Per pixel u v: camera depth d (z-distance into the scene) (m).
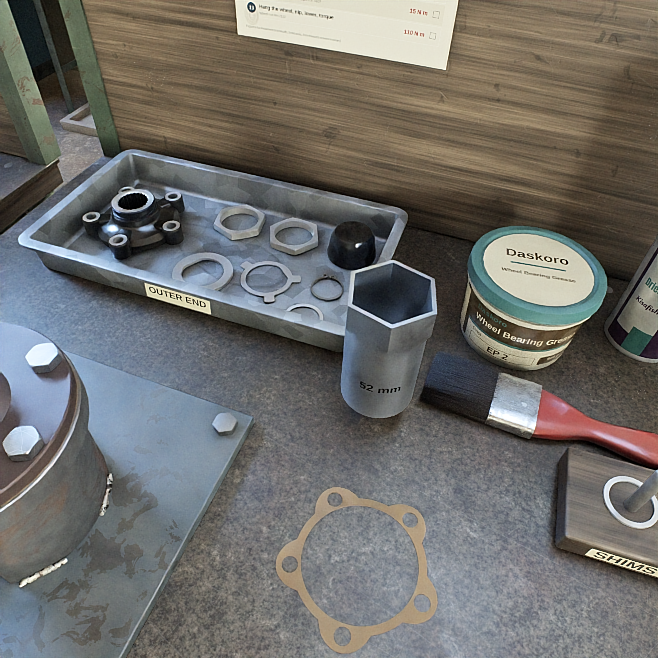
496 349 0.467
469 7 0.440
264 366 0.472
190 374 0.464
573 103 0.463
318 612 0.337
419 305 0.384
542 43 0.439
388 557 0.363
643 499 0.352
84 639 0.313
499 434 0.432
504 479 0.405
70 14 0.574
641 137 0.462
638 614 0.341
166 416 0.422
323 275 0.548
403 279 0.378
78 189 0.581
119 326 0.499
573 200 0.525
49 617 0.321
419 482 0.402
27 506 0.278
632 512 0.366
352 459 0.413
